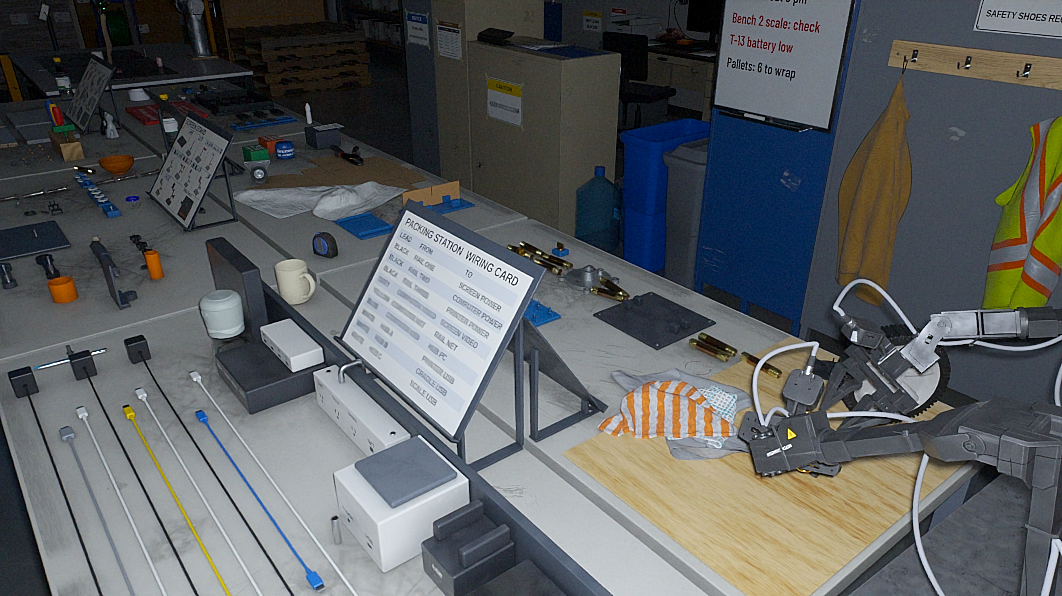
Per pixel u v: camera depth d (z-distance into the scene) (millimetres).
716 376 1635
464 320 1339
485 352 1282
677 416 1450
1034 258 2376
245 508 1265
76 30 8413
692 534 1214
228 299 1601
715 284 3671
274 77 8241
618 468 1358
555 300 1964
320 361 1569
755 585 1122
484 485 1170
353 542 1197
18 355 1707
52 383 1601
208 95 4064
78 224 2427
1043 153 2314
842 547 1191
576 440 1435
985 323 1091
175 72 5395
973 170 2605
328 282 2053
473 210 2570
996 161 2540
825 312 3228
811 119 3010
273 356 1598
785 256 3306
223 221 2447
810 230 3172
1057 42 2316
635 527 1241
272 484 1319
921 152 2724
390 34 10505
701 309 1923
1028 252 2406
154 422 1479
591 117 4372
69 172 2917
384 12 10208
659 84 7324
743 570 1147
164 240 2312
